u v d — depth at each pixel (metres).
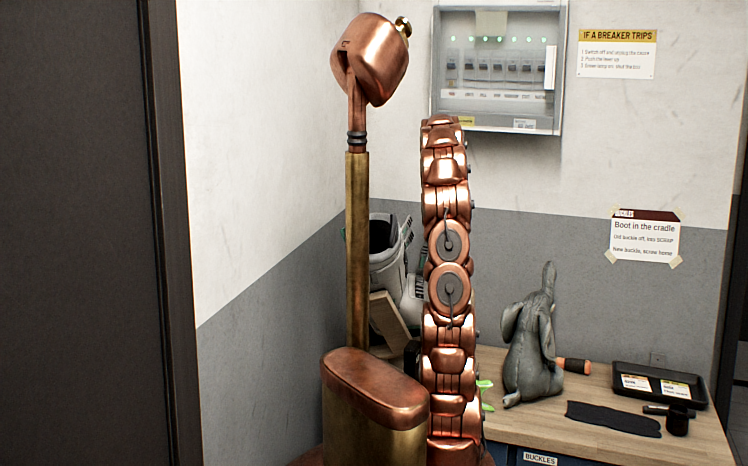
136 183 0.972
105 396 0.933
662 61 1.718
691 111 1.721
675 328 1.844
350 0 1.856
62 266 0.836
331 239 1.822
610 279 1.872
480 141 1.907
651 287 1.842
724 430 2.277
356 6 1.911
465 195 1.297
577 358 1.861
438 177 1.309
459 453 1.267
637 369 1.839
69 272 0.849
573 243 1.883
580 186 1.846
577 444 1.541
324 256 1.775
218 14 1.165
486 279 1.985
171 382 1.078
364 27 1.219
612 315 1.891
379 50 1.199
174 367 1.074
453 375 1.272
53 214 0.816
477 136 1.907
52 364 0.830
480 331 2.024
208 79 1.146
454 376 1.272
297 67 1.520
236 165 1.264
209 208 1.176
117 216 0.935
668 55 1.711
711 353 1.828
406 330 1.749
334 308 1.883
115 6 0.903
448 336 1.273
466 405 1.282
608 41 1.747
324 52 1.683
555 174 1.861
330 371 1.170
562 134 1.833
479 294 2.001
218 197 1.205
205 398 1.202
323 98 1.696
